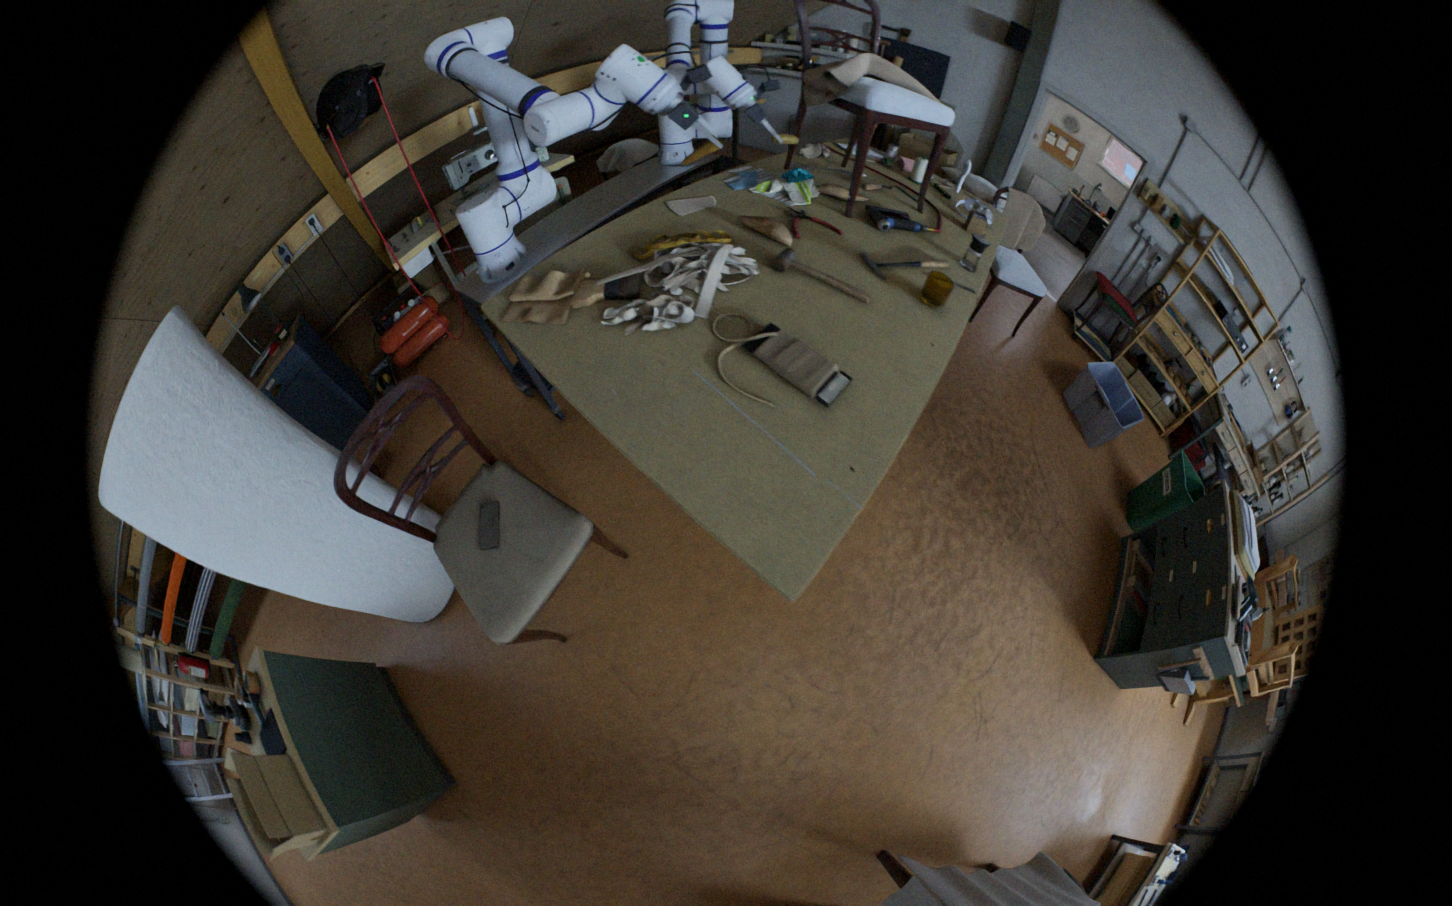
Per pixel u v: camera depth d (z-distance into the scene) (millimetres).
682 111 538
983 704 1002
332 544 637
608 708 1080
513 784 887
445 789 753
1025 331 1981
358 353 1987
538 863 701
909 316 811
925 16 1076
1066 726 845
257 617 937
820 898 643
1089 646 1014
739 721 1066
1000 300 2125
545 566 858
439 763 859
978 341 1890
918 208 1111
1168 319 1100
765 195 1099
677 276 835
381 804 429
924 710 1032
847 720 1047
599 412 681
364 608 814
